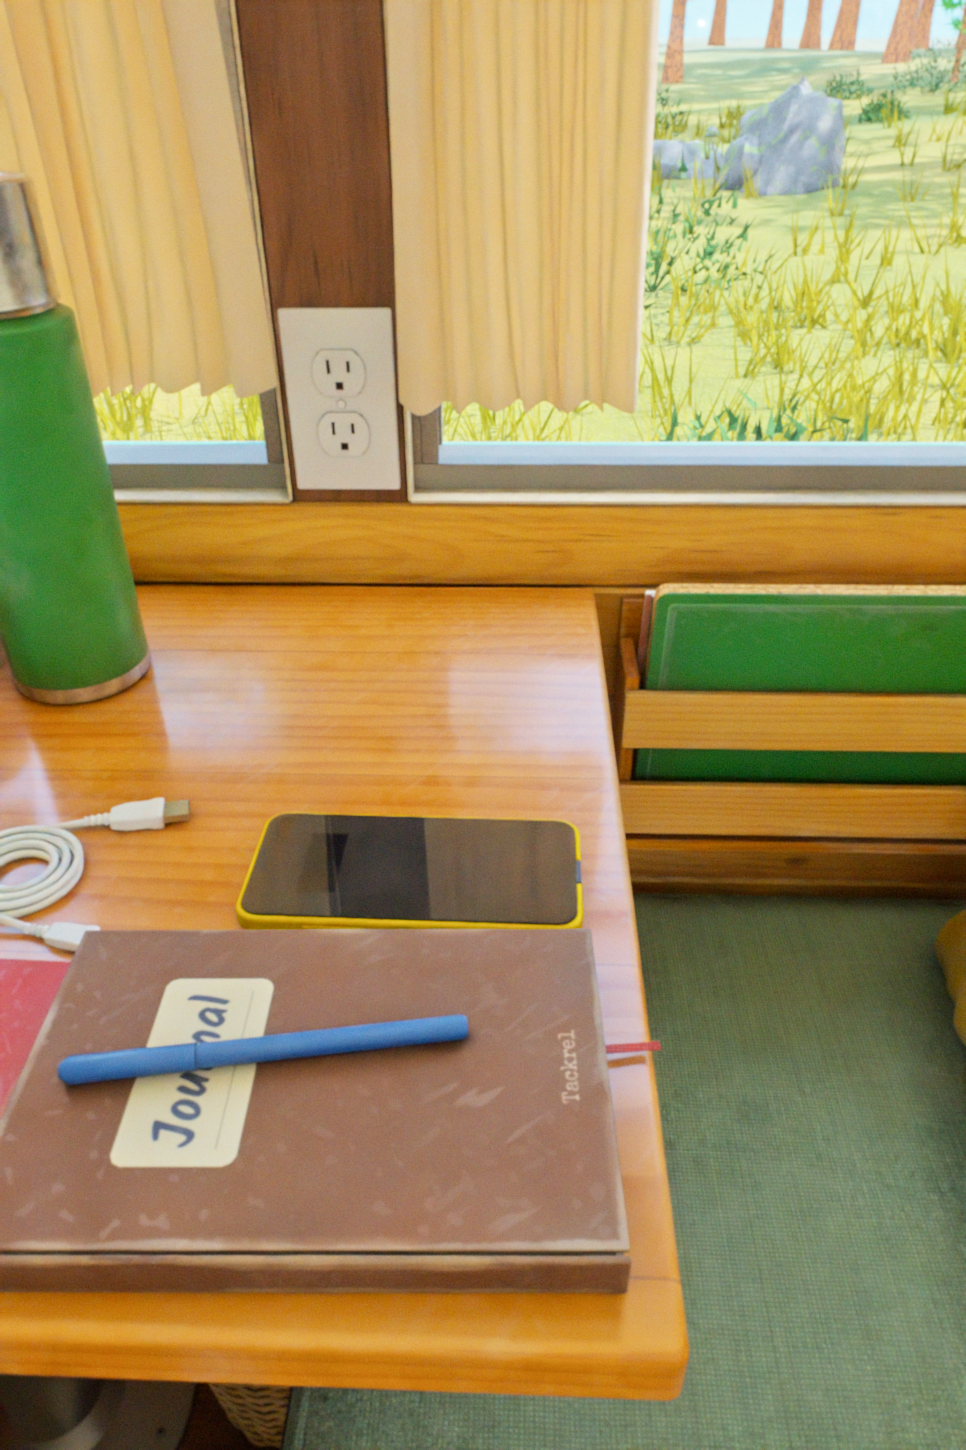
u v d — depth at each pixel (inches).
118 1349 12.19
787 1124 26.11
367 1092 13.99
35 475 20.62
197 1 20.35
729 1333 21.97
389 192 23.26
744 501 27.02
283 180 23.21
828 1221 23.99
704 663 27.00
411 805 20.39
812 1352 21.61
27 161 21.92
